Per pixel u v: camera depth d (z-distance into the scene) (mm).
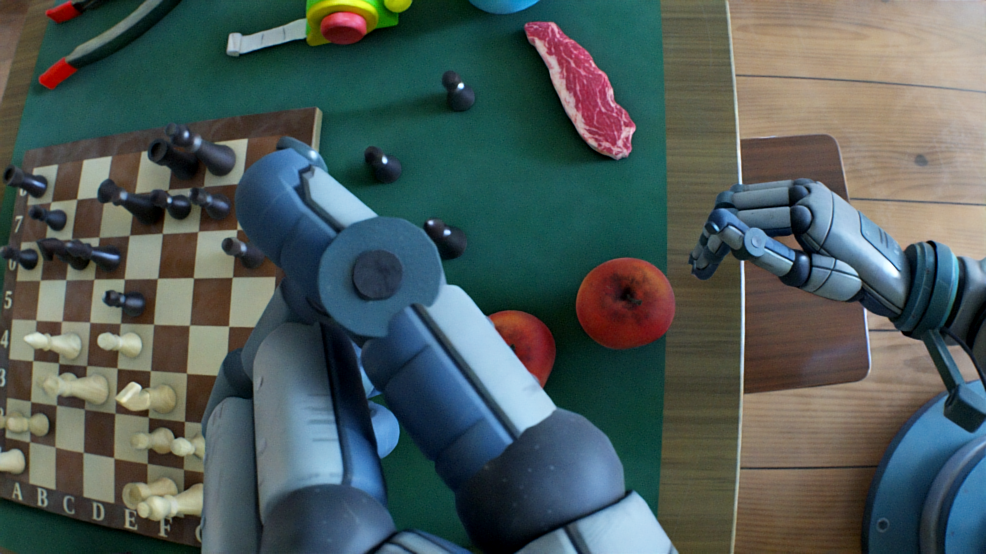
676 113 532
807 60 1262
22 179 603
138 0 678
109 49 657
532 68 562
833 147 786
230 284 567
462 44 580
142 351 574
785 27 1284
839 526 1093
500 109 561
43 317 608
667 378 496
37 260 621
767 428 1156
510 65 567
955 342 389
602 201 530
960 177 1155
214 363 556
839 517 1096
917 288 376
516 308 528
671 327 502
